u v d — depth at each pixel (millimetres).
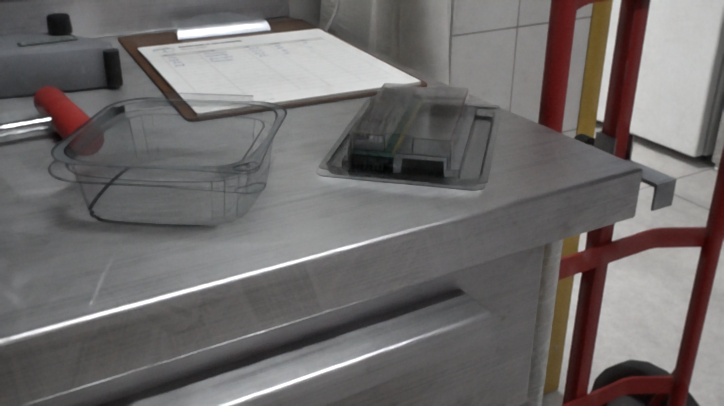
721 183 1048
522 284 540
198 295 395
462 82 1210
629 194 544
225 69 745
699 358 1755
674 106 2784
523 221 498
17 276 403
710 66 2623
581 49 1314
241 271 409
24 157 554
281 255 425
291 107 659
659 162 2828
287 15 997
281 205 483
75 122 552
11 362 357
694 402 1268
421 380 524
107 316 374
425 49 990
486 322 483
